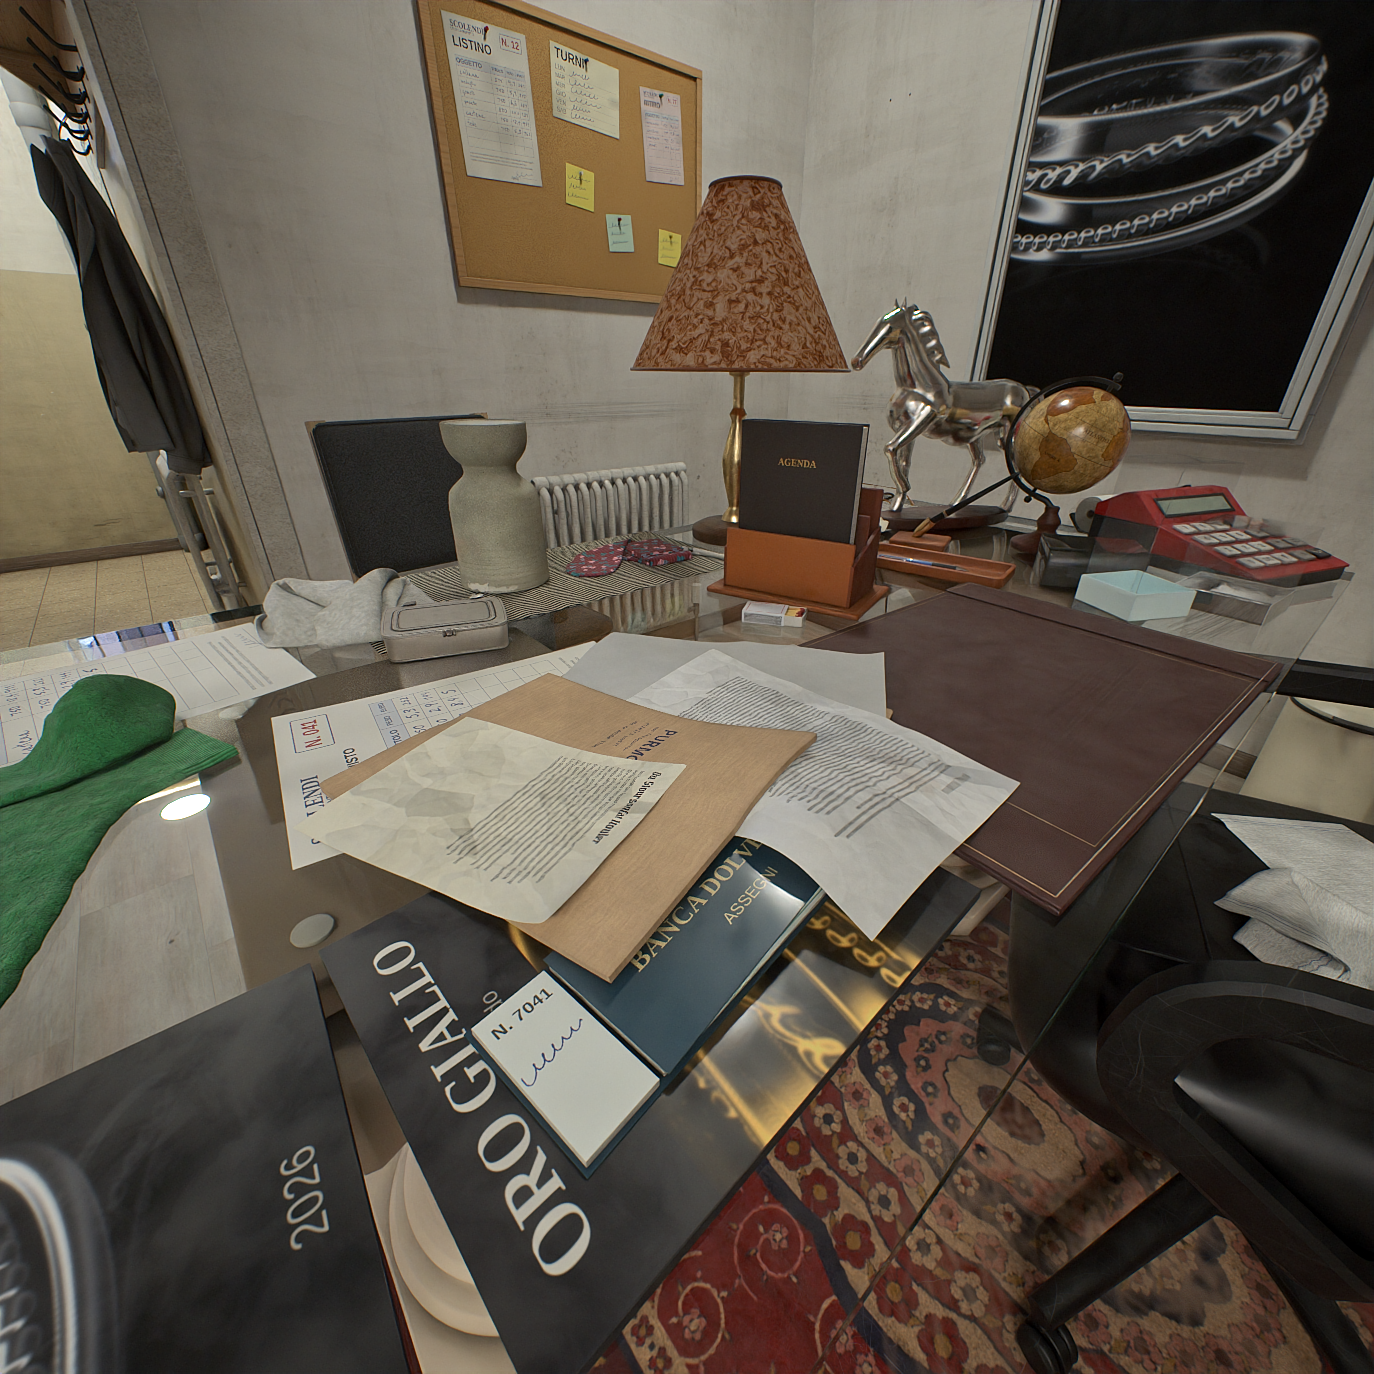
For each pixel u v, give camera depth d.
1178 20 1.399
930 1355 0.709
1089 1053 0.513
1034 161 1.676
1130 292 1.605
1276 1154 0.452
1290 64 1.297
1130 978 0.545
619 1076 0.244
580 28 1.580
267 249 1.354
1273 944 0.557
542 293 1.750
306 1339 0.181
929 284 1.985
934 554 0.938
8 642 2.534
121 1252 0.199
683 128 1.849
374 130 1.401
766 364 0.820
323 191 1.381
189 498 3.786
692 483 2.364
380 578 0.729
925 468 2.180
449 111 1.469
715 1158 0.223
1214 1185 0.437
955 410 1.052
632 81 1.710
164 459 2.322
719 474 2.437
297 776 0.439
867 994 0.282
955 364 1.997
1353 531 1.436
